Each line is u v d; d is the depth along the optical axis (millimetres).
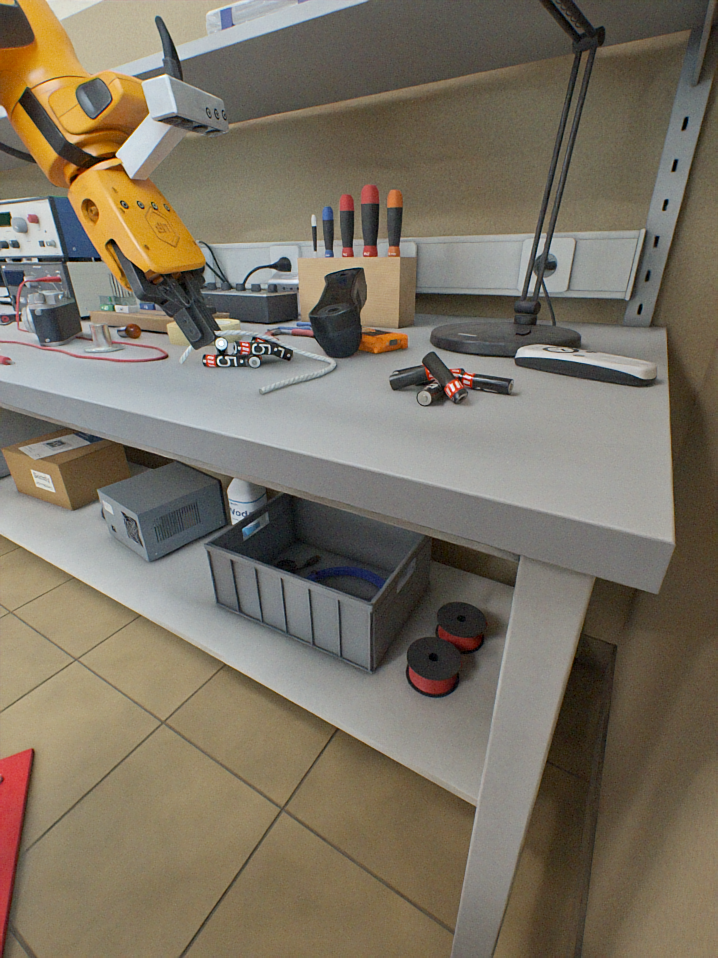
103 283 930
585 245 736
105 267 927
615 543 204
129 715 980
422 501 251
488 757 341
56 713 986
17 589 1360
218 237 1187
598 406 365
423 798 824
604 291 749
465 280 852
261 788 842
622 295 738
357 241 936
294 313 876
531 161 780
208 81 765
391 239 742
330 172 968
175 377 470
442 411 357
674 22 587
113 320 801
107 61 1157
